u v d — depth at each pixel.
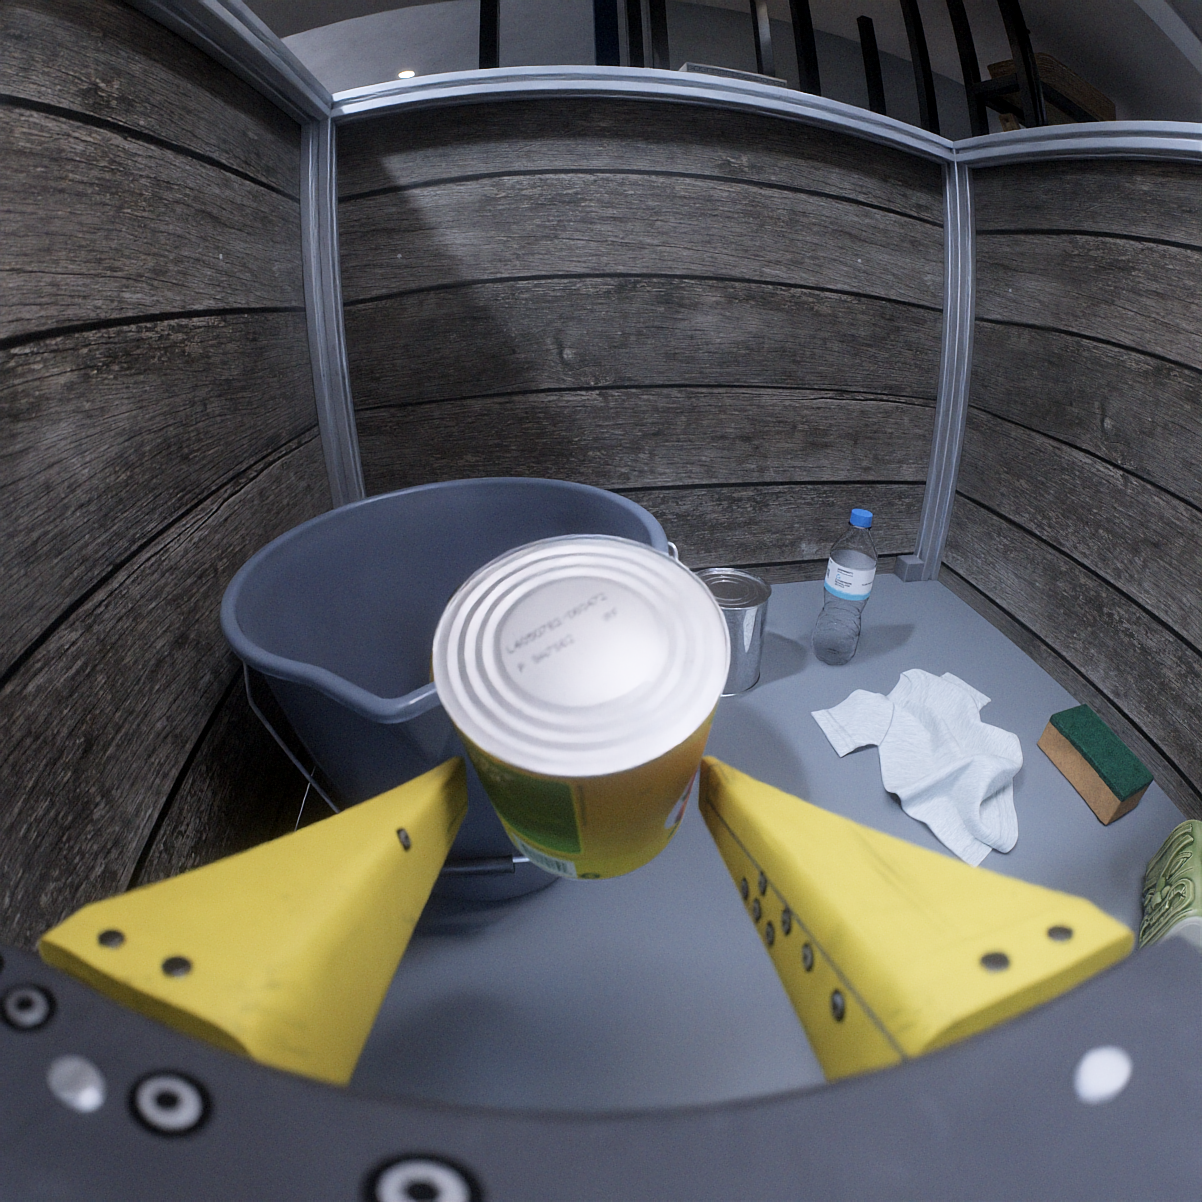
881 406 0.784
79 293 0.189
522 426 0.736
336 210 0.546
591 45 2.230
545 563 0.163
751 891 0.104
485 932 0.397
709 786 0.148
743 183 0.604
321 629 0.447
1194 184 0.197
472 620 0.150
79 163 0.142
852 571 0.627
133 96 0.157
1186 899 0.221
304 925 0.060
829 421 0.787
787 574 0.904
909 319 0.718
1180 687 0.399
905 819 0.470
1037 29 0.555
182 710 0.325
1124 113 0.711
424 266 0.613
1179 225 0.253
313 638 0.436
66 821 0.182
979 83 0.747
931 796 0.479
